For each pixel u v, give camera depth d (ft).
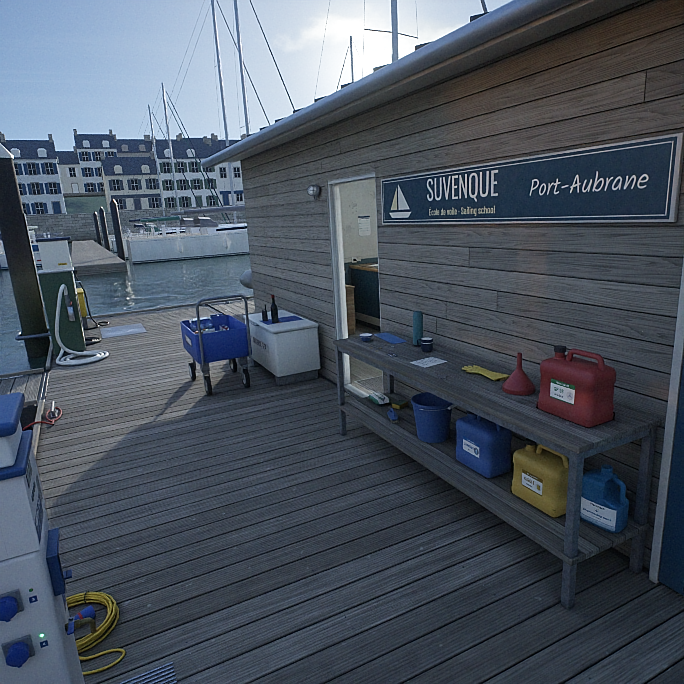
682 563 7.447
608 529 7.751
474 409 8.644
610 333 8.190
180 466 12.539
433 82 10.830
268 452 13.003
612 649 6.776
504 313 10.126
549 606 7.561
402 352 11.726
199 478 11.905
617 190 7.553
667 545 7.610
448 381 9.618
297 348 17.779
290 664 6.872
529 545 8.917
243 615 7.731
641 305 7.590
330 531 9.636
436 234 11.617
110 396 17.993
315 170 16.636
